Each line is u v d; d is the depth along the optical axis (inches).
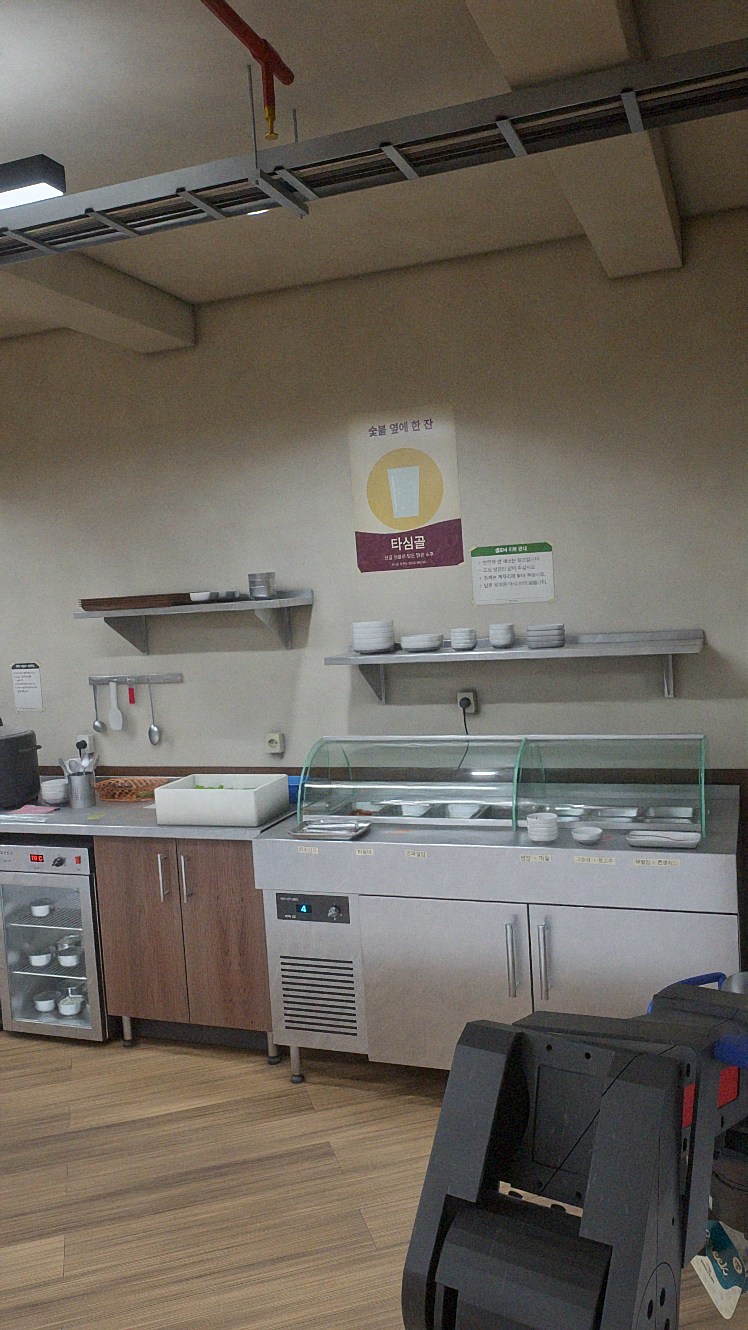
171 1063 143.68
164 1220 107.52
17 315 159.47
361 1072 137.51
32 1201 112.45
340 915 130.78
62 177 83.20
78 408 168.76
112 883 146.69
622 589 140.80
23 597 176.04
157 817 143.12
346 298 150.91
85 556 170.88
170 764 168.73
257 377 157.04
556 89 80.30
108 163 106.25
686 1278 93.85
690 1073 17.41
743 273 131.92
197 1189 112.77
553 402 141.79
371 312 149.77
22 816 151.38
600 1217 13.86
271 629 153.68
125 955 147.02
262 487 158.41
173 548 164.88
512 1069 16.38
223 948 141.18
